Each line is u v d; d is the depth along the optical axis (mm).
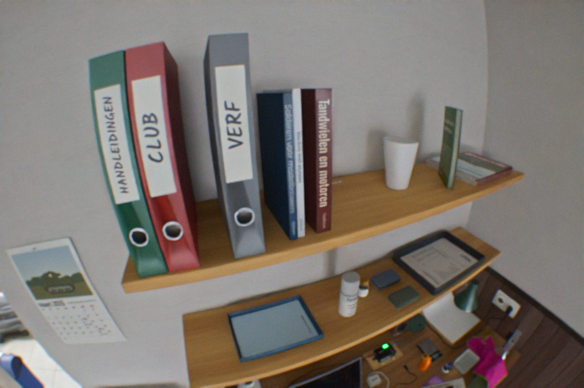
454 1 636
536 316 698
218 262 378
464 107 826
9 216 375
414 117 746
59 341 542
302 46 547
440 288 714
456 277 740
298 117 361
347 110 653
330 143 391
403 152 561
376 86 657
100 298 570
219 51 270
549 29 454
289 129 359
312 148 399
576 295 511
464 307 791
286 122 354
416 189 610
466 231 1040
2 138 312
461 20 677
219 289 710
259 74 539
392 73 660
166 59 267
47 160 401
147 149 280
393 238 910
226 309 724
